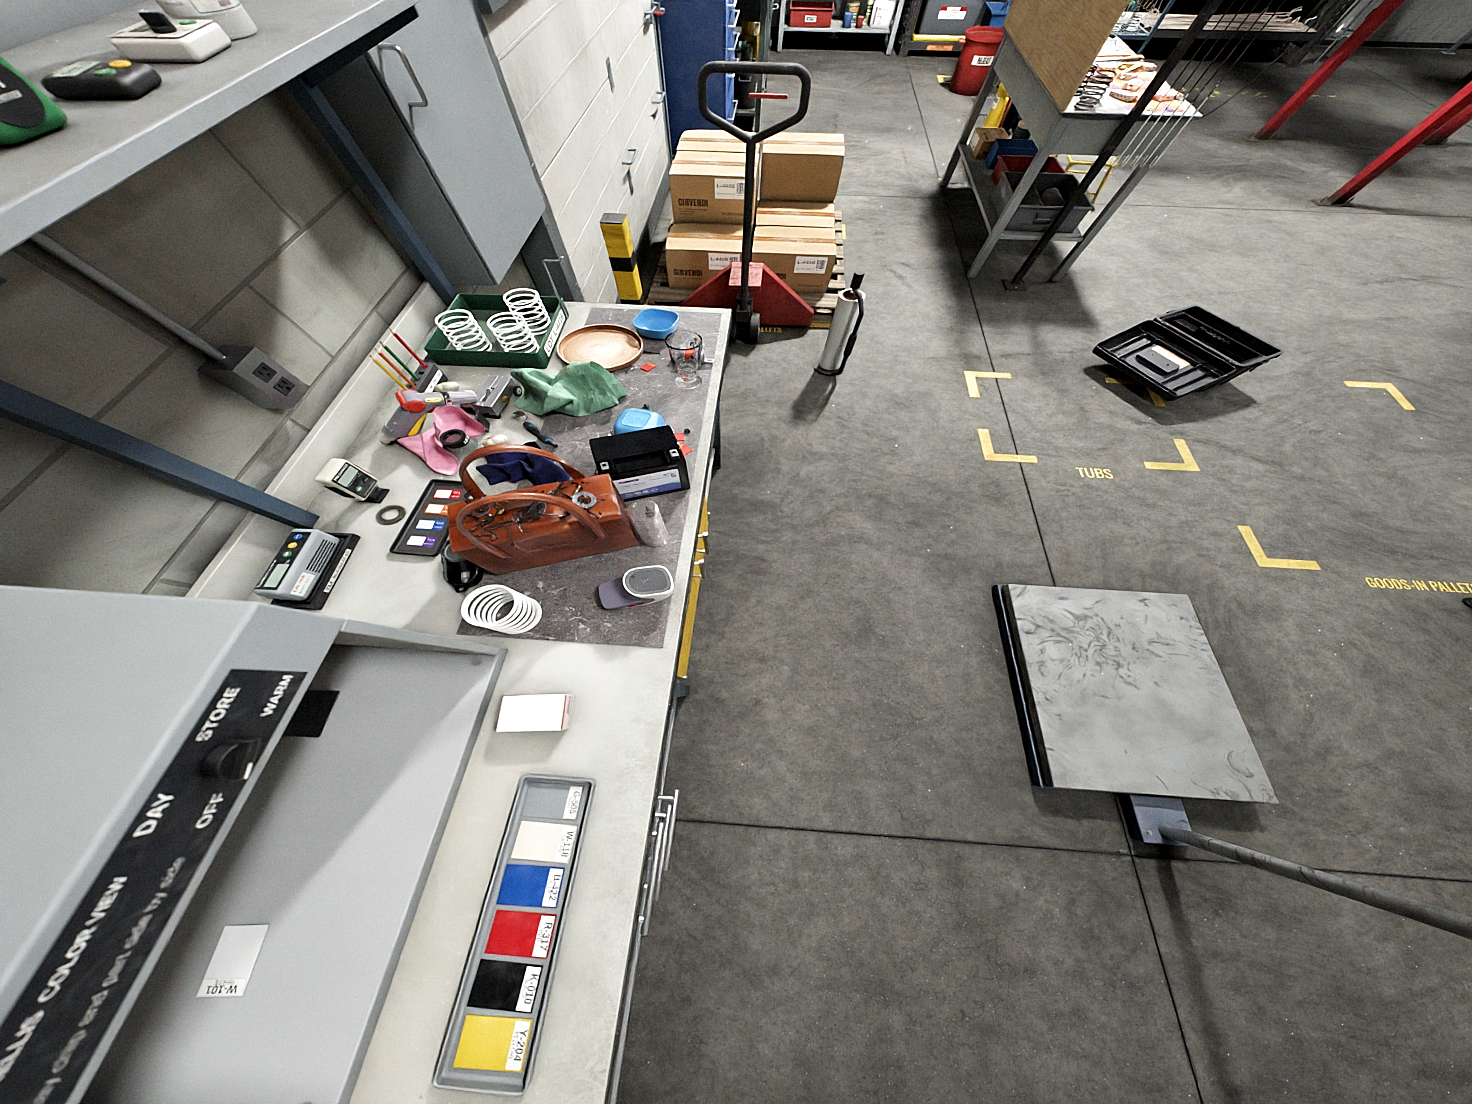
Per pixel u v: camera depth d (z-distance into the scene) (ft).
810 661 5.242
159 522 2.339
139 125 1.329
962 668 5.208
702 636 5.387
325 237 3.058
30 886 0.873
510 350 3.781
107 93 1.400
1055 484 6.536
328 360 3.168
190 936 1.838
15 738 1.004
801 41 16.748
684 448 3.249
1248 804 4.538
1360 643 5.371
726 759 4.726
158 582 2.360
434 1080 1.666
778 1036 3.703
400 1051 1.741
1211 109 13.604
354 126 2.994
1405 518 6.262
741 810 4.497
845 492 6.452
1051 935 4.027
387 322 3.634
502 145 3.989
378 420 3.394
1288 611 5.571
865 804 4.527
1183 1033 3.719
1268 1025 3.745
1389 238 9.947
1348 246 9.777
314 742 2.201
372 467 3.170
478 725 2.290
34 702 1.042
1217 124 13.043
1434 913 2.637
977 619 5.505
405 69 2.898
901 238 9.880
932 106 13.649
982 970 3.909
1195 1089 3.563
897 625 5.464
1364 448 6.899
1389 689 5.106
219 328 2.513
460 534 2.300
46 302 1.898
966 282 9.056
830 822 4.449
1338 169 11.626
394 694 2.315
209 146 2.387
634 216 8.438
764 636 5.390
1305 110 13.589
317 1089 1.629
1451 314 8.583
